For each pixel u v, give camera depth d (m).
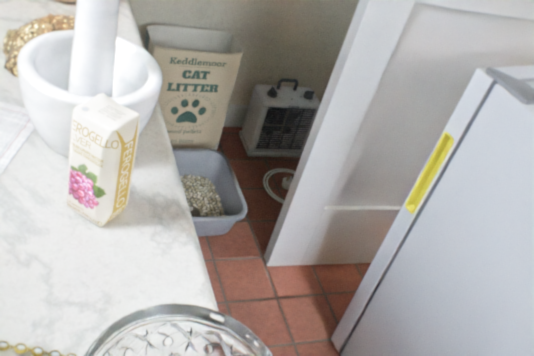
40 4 0.759
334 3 2.058
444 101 1.535
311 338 1.634
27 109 0.530
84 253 0.485
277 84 2.218
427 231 1.271
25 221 0.494
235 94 2.193
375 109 1.492
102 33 0.508
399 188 1.719
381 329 1.440
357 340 1.527
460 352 1.234
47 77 0.565
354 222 1.747
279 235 1.698
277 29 2.060
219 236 1.830
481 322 1.177
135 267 0.488
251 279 1.735
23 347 0.407
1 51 0.662
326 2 2.046
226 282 1.702
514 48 1.477
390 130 1.554
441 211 1.230
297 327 1.649
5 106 0.593
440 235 1.241
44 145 0.567
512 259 1.097
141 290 0.473
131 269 0.485
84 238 0.496
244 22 2.005
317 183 1.595
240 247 1.818
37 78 0.503
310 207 1.652
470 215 1.167
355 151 1.572
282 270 1.793
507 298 1.117
